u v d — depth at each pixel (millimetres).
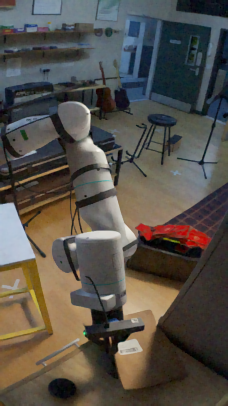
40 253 2046
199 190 2971
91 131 806
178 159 3510
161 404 556
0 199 1987
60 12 3101
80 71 4113
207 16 3901
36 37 3199
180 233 1747
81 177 743
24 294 1752
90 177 738
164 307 1770
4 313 1604
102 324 569
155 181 3031
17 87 3249
